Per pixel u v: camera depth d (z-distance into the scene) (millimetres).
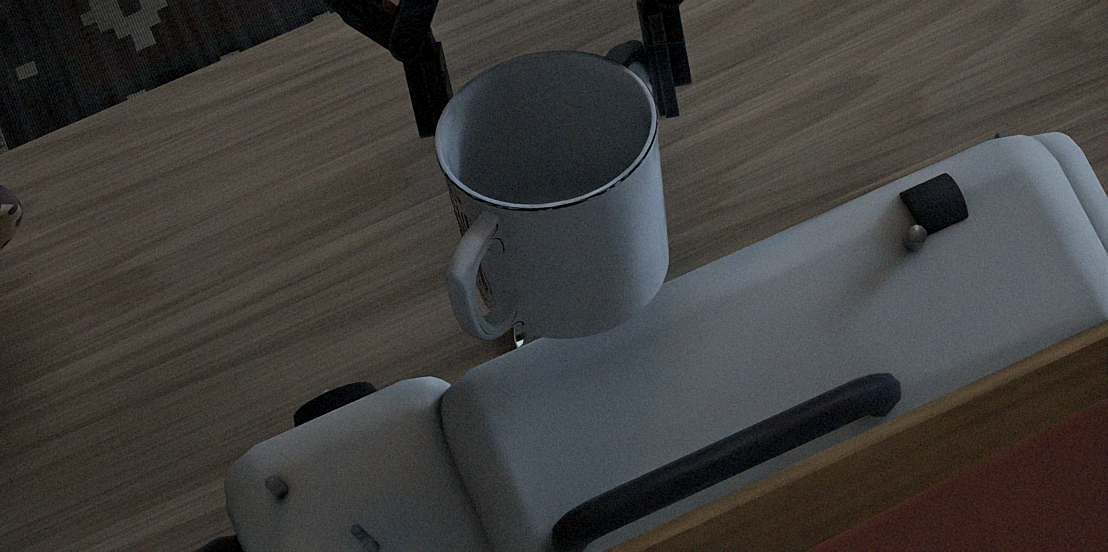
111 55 1862
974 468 180
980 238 730
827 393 683
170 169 1044
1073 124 1041
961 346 719
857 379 686
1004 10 1059
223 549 742
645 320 727
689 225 1030
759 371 718
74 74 1857
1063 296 724
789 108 1046
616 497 671
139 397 1011
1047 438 180
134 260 1031
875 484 279
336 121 1049
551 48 1058
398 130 1047
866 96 1047
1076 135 1039
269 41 1063
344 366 1013
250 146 1047
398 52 668
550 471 710
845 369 718
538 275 653
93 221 1037
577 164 714
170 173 1043
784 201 1033
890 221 734
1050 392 283
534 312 671
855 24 1059
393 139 1046
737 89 1050
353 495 724
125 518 994
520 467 710
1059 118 1042
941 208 727
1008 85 1048
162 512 994
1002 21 1058
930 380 717
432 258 1028
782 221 1030
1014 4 1060
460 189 637
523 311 672
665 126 1045
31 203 1040
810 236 735
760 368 719
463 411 720
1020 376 283
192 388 1011
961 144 1039
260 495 726
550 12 1064
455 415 722
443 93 671
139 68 1857
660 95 675
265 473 728
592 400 717
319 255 1029
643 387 718
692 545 278
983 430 281
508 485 710
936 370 718
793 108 1046
